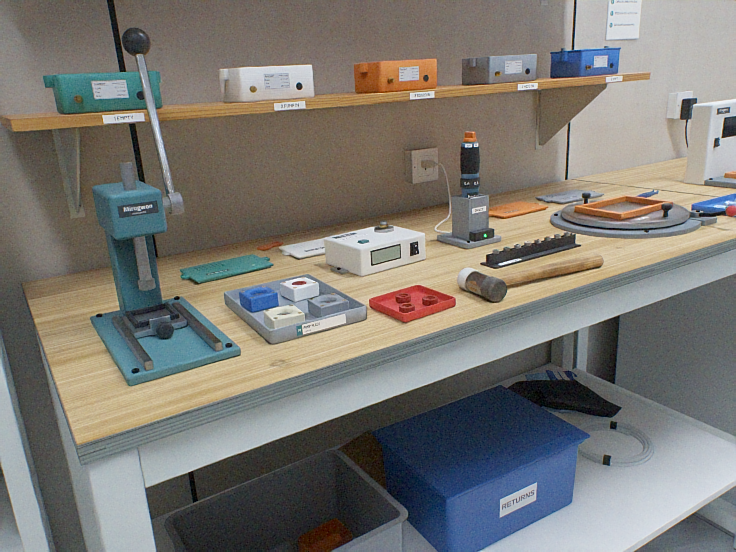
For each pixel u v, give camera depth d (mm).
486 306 914
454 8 1558
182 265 1222
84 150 1190
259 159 1379
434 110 1598
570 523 1334
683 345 1931
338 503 1363
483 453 1285
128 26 1181
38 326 942
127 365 760
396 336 827
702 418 1931
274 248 1308
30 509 886
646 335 2035
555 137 1853
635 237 1219
